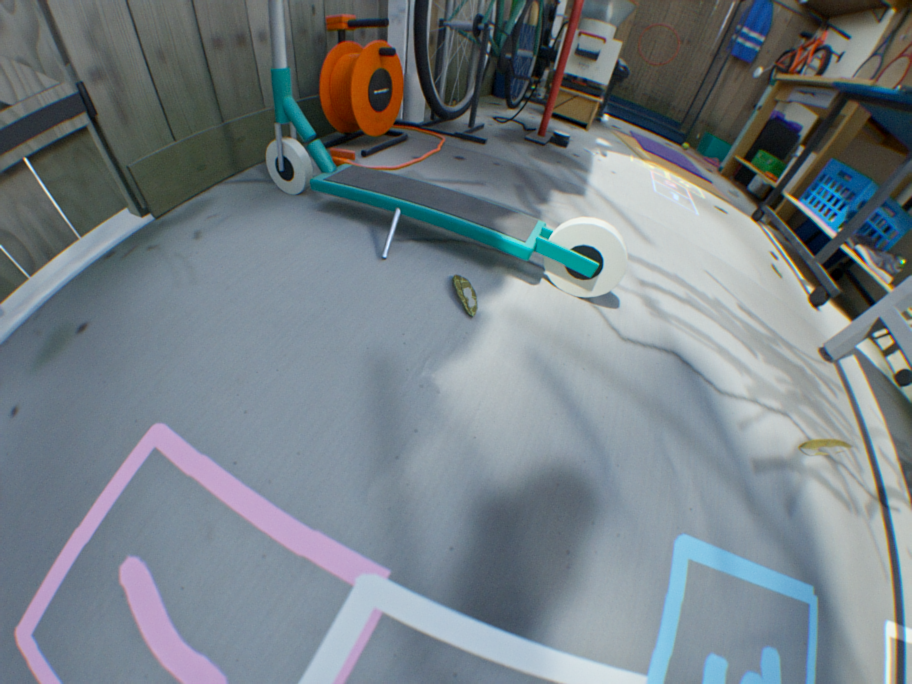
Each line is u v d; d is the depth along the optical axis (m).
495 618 0.210
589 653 0.188
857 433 0.301
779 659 0.145
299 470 0.275
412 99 0.881
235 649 0.185
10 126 0.212
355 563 0.232
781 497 0.250
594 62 1.001
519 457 0.289
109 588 0.194
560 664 0.185
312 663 0.186
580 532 0.248
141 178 0.464
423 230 0.503
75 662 0.148
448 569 0.232
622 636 0.193
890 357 0.474
